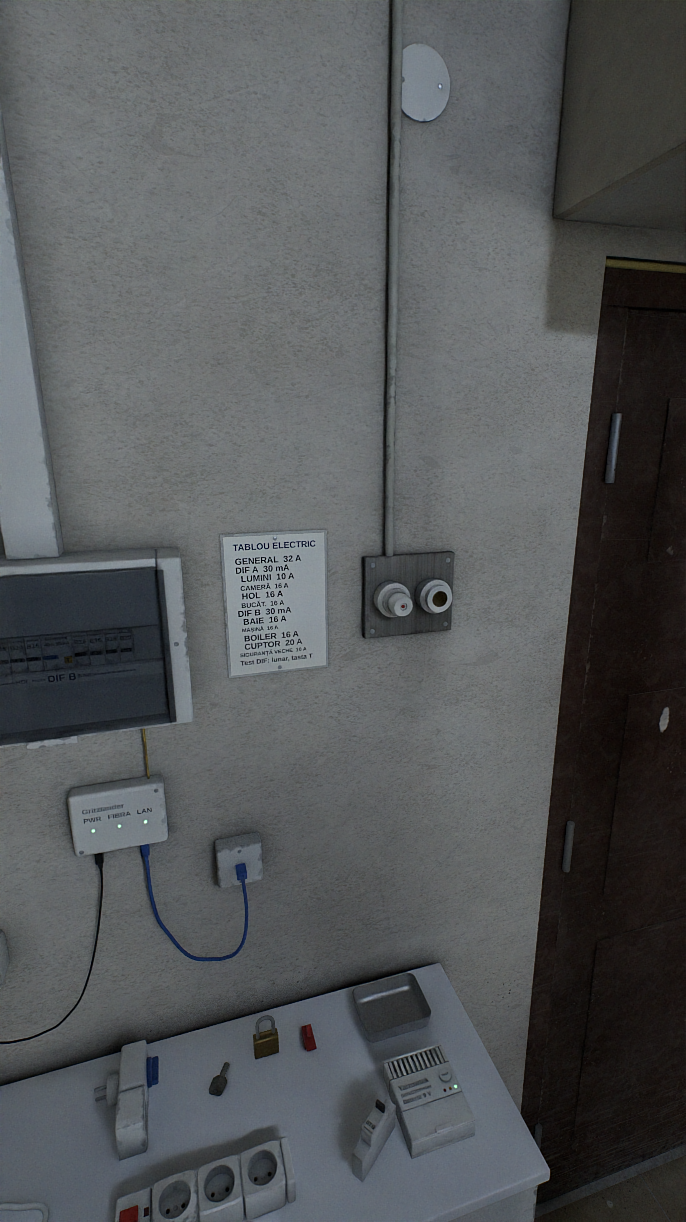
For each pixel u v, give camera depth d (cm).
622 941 131.5
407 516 90.7
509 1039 128.7
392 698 98.3
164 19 67.0
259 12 69.3
